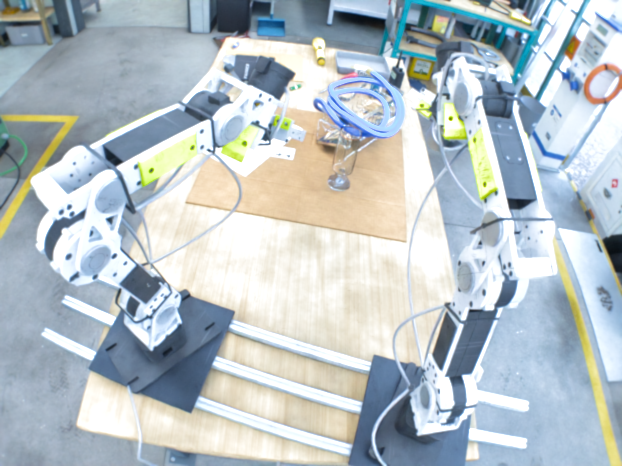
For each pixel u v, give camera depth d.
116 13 3.529
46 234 0.389
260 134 0.565
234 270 0.889
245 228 0.966
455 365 0.550
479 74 0.527
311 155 1.157
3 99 2.463
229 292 0.853
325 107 1.055
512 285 0.449
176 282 0.850
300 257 0.933
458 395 0.553
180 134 0.439
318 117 1.283
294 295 0.869
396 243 0.996
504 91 0.451
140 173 0.412
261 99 0.514
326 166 1.135
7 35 3.071
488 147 0.438
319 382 0.754
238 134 0.512
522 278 0.408
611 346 1.784
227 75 0.531
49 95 2.525
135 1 3.766
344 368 0.778
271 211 1.004
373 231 1.006
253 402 0.713
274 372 0.756
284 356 0.779
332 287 0.894
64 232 0.378
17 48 2.981
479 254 0.454
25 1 2.767
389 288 0.910
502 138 0.449
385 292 0.902
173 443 0.643
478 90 0.455
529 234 0.446
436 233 1.035
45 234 0.390
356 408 0.710
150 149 0.413
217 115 0.472
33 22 3.037
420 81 2.898
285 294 0.868
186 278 0.859
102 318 0.750
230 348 0.774
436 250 0.999
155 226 0.935
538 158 2.654
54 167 0.371
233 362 0.738
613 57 1.895
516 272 0.392
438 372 0.553
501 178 0.429
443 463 0.650
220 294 0.847
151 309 0.574
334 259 0.942
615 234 2.264
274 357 0.775
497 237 0.412
